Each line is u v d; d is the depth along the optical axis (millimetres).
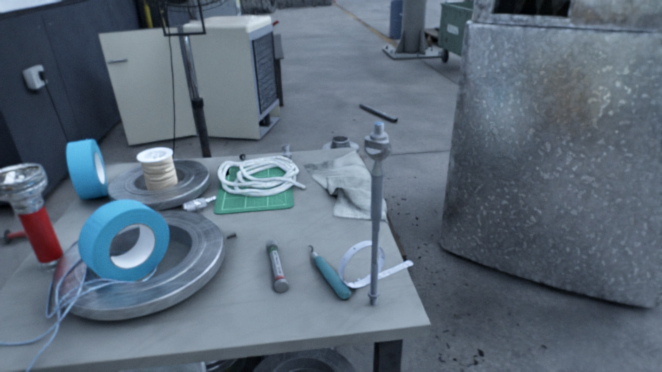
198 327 631
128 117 2690
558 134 1245
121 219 673
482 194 1465
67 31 2412
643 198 1216
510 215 1435
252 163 1113
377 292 654
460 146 1447
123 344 606
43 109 2111
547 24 1170
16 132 1884
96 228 658
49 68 2195
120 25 3234
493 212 1467
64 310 669
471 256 1596
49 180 2115
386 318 638
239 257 779
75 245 760
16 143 1878
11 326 641
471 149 1425
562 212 1337
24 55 1987
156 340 611
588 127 1197
